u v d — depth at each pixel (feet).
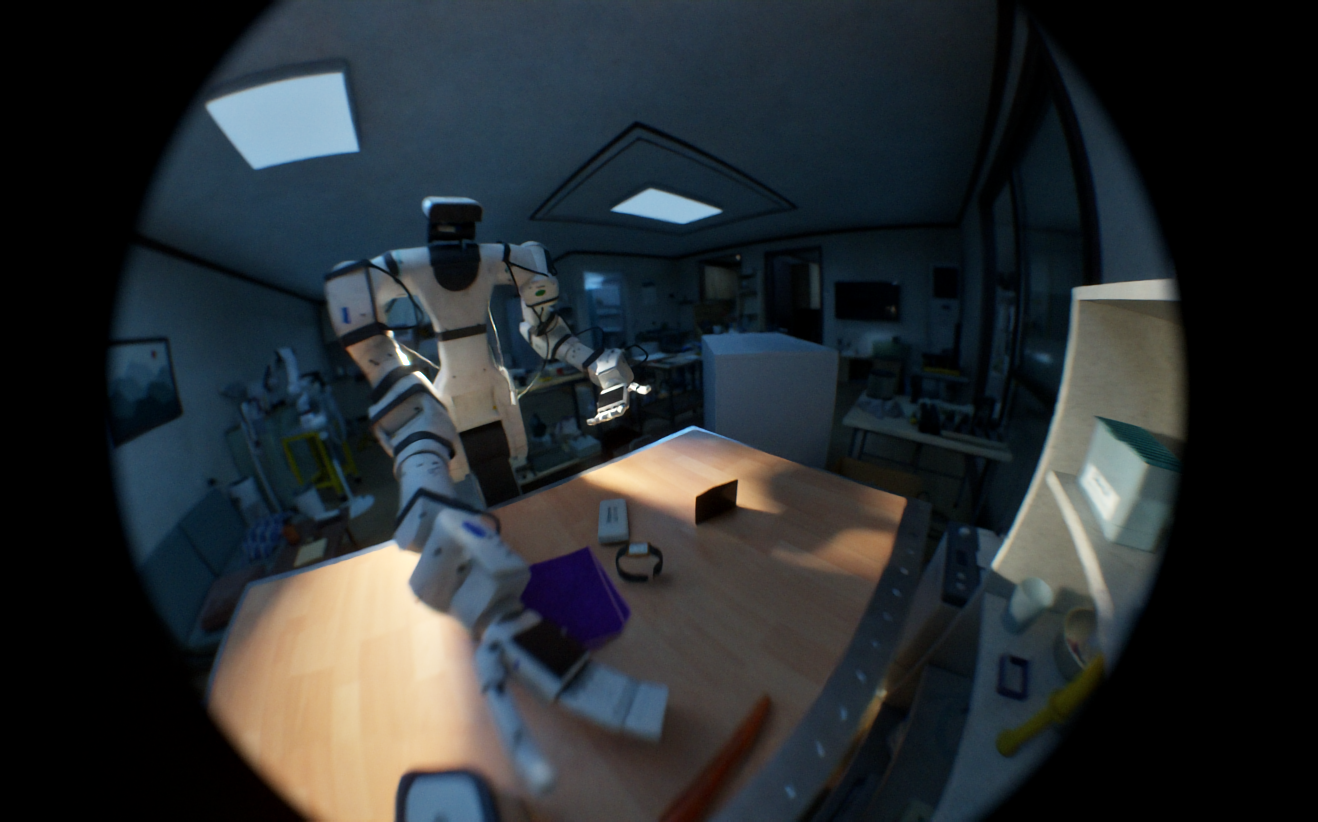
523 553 1.503
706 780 0.416
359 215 4.880
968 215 5.389
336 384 11.512
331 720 0.356
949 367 6.501
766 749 0.507
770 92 3.238
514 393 2.292
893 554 1.151
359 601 0.971
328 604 0.877
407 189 4.731
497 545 0.890
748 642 0.921
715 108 3.846
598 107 3.708
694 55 2.563
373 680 0.609
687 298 20.007
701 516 1.680
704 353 6.626
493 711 0.390
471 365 1.998
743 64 2.667
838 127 3.863
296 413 5.814
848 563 1.189
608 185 7.154
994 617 0.728
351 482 6.508
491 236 9.891
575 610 1.120
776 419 4.477
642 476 2.284
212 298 2.689
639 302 18.470
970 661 0.877
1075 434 0.532
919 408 3.967
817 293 17.777
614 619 1.079
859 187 6.472
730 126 4.409
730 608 1.098
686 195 8.046
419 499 0.923
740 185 7.425
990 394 5.535
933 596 1.427
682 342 21.441
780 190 7.588
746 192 7.957
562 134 4.385
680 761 0.515
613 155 5.500
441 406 1.581
